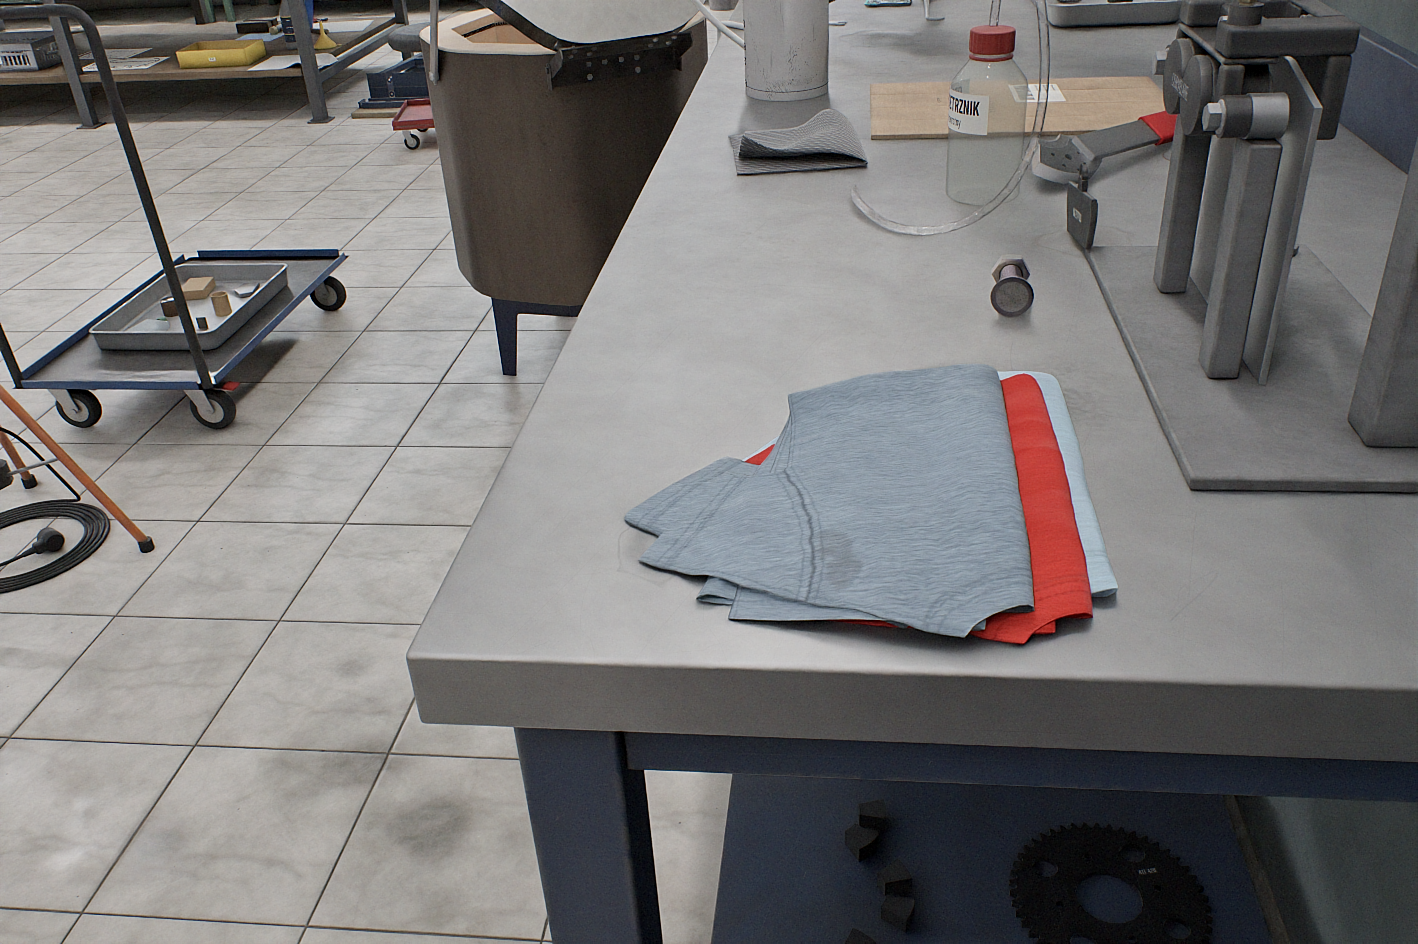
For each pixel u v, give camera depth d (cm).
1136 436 62.7
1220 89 60.5
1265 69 61.3
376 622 200.8
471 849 157.0
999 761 54.5
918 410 60.6
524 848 156.7
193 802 166.9
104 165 462.8
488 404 268.7
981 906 121.3
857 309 79.0
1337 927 117.6
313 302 320.1
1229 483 57.4
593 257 248.4
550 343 295.9
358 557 218.0
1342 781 52.9
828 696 48.7
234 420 268.3
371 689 185.9
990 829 129.9
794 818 132.7
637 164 243.1
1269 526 54.9
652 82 236.9
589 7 218.1
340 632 198.9
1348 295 75.0
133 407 276.7
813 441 59.9
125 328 283.0
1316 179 97.1
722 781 165.2
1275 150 59.5
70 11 211.4
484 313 314.7
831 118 113.0
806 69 127.2
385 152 458.2
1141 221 90.7
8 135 513.3
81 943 147.2
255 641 197.9
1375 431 58.4
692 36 225.9
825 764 55.8
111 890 154.2
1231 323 64.3
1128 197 95.7
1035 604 49.4
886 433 59.1
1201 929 116.9
